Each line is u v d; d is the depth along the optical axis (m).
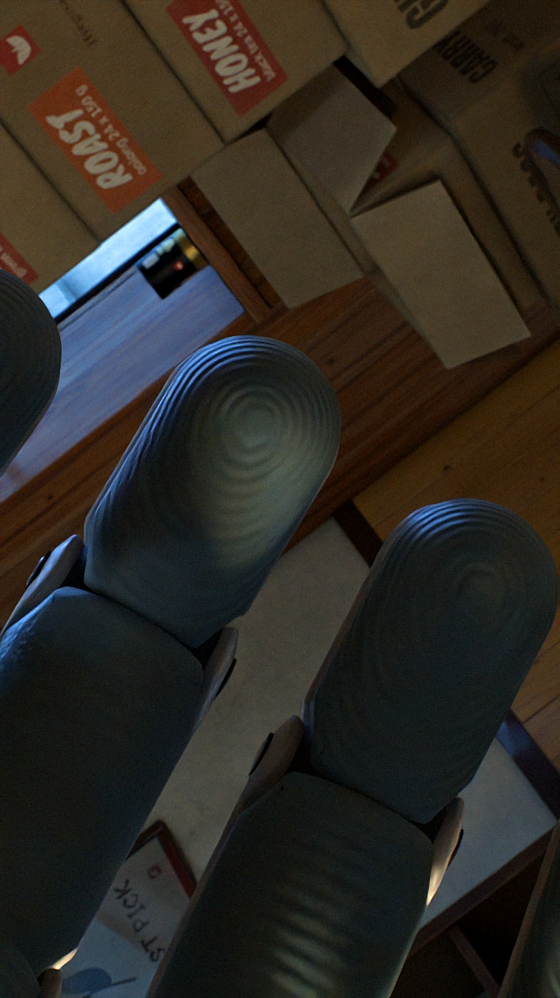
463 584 0.131
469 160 2.844
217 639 0.143
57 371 0.137
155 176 2.570
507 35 2.820
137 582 0.138
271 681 3.659
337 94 2.905
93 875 0.133
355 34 2.559
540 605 0.133
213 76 2.518
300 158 2.953
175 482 0.138
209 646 0.142
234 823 0.134
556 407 3.688
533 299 3.115
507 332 3.073
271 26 2.510
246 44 2.510
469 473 3.698
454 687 0.131
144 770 0.136
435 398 3.729
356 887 0.129
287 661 3.667
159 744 0.137
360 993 0.128
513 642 0.132
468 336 3.070
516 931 3.029
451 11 2.608
